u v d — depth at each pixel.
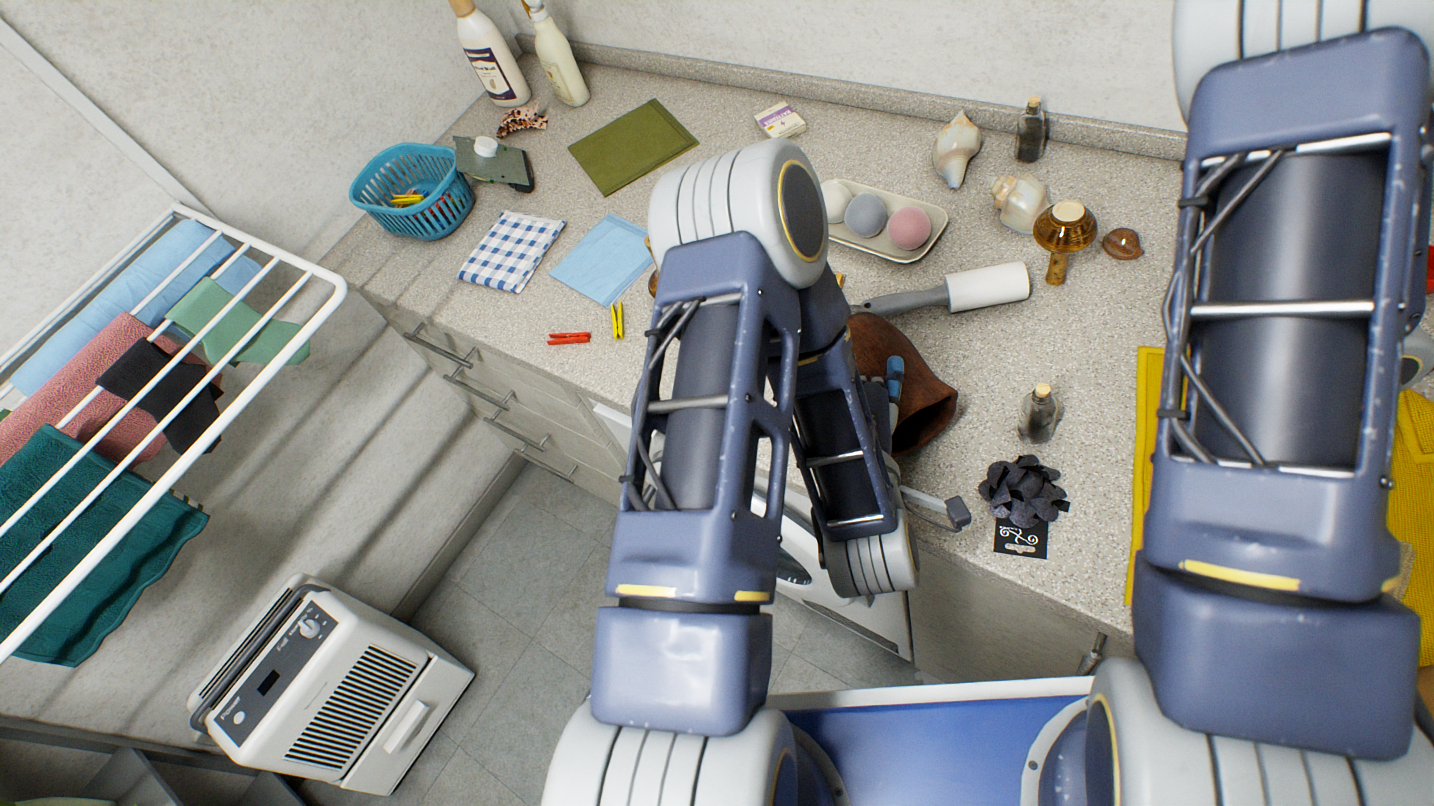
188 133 1.240
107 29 1.112
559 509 2.116
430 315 1.318
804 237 0.482
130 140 1.161
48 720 1.388
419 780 1.812
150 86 1.177
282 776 1.866
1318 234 0.310
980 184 1.143
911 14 1.130
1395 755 0.293
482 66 1.529
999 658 1.184
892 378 0.776
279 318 1.475
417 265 1.403
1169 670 0.317
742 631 0.381
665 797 0.357
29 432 1.032
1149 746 0.317
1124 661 0.361
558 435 1.639
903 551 0.626
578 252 1.296
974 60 1.134
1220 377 0.331
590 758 0.377
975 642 1.185
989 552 0.851
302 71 1.349
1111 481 0.856
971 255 1.077
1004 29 1.069
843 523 0.629
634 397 0.463
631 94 1.512
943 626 1.210
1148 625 0.342
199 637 1.573
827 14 1.211
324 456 1.668
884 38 1.189
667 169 1.357
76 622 1.091
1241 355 0.323
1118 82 1.041
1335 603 0.295
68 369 1.046
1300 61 0.309
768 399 1.039
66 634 1.085
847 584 0.646
